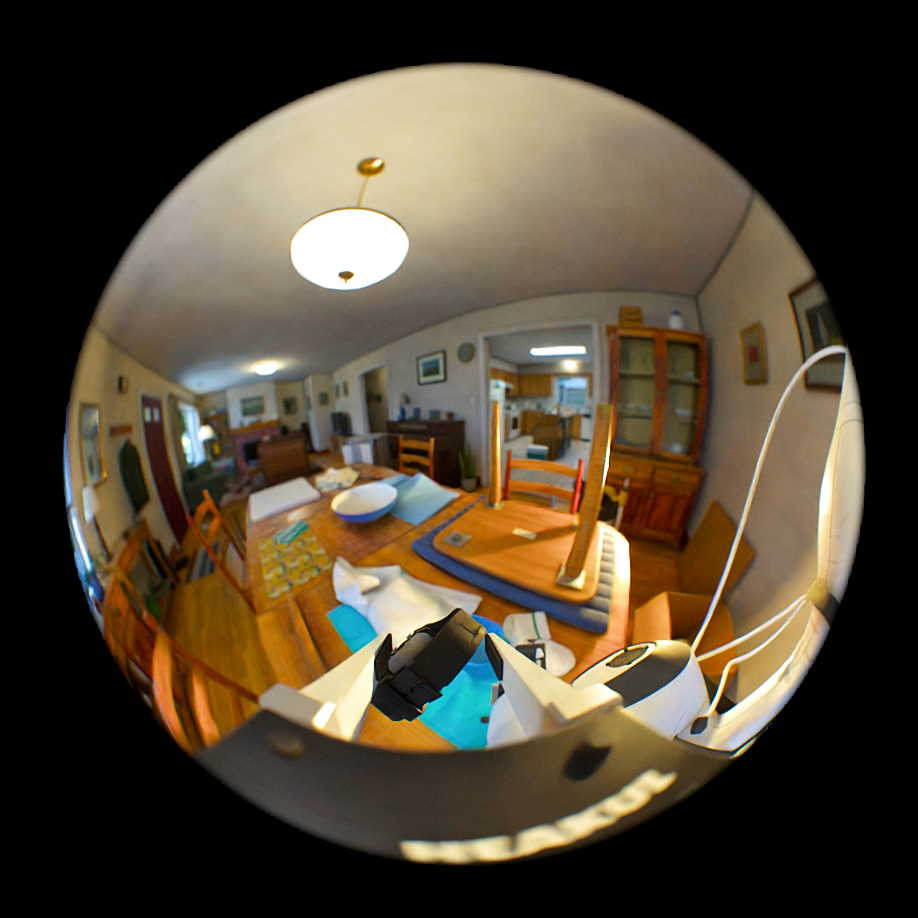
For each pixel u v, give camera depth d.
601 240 0.728
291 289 1.065
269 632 0.267
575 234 0.752
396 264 0.527
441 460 2.823
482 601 0.444
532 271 1.332
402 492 1.070
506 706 0.108
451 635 0.082
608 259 0.910
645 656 0.071
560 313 1.745
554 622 0.363
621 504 0.963
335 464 4.375
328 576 0.496
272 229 0.366
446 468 2.795
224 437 3.408
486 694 0.229
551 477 3.189
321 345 2.771
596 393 1.794
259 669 0.445
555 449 4.076
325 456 5.217
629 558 1.331
